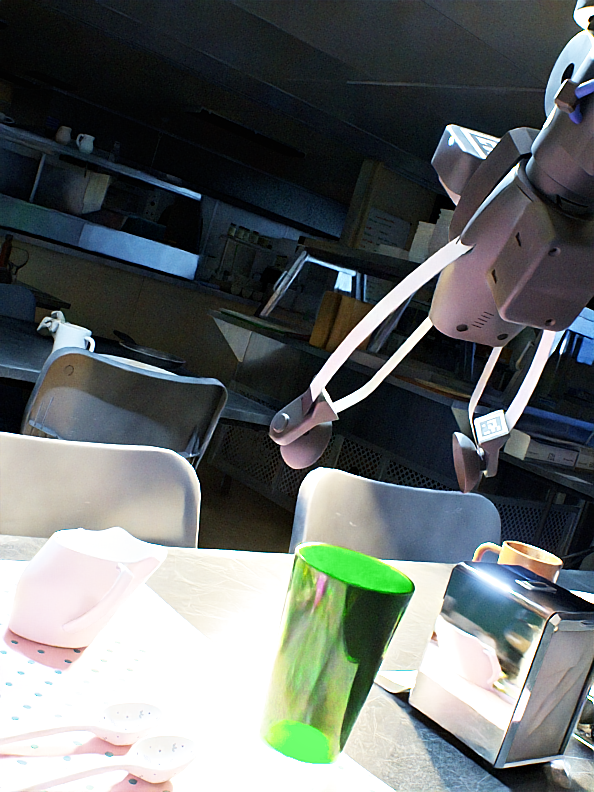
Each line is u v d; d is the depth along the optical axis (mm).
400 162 7547
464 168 495
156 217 11283
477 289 477
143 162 9871
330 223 11691
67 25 6083
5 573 851
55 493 1097
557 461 3508
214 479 5034
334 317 3941
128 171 6700
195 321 7148
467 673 781
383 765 708
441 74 4636
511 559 1206
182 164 10171
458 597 803
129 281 6701
